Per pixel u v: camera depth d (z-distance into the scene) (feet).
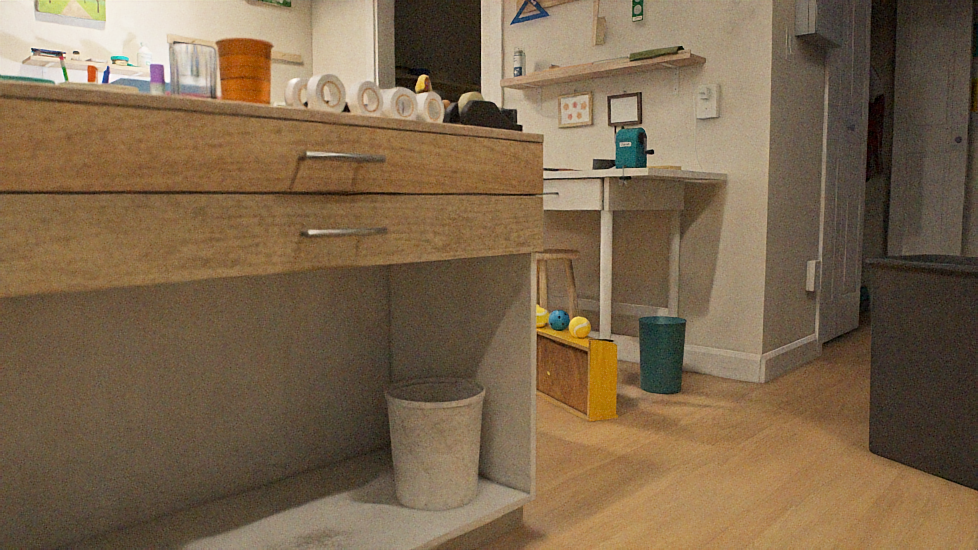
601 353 6.729
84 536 3.791
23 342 3.515
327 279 4.849
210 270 2.760
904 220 12.735
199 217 2.711
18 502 3.540
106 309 3.806
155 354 4.021
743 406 7.200
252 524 4.017
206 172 2.717
